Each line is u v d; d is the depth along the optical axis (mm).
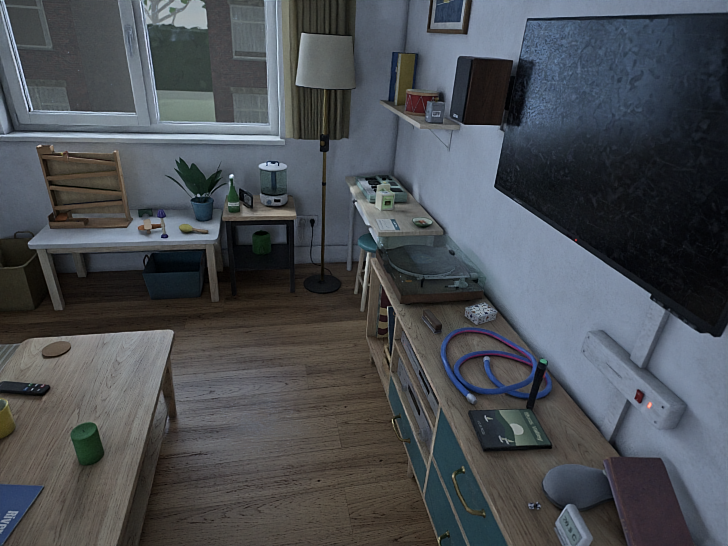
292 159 3100
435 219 2520
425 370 1486
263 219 2774
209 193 2857
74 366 1676
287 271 3336
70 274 3113
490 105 1665
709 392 984
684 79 930
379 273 2061
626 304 1201
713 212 882
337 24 2678
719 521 974
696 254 921
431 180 2554
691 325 938
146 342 1825
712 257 888
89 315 2702
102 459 1332
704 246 904
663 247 997
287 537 1595
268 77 2970
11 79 2658
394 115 3102
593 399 1341
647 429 1151
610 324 1261
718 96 863
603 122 1155
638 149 1052
